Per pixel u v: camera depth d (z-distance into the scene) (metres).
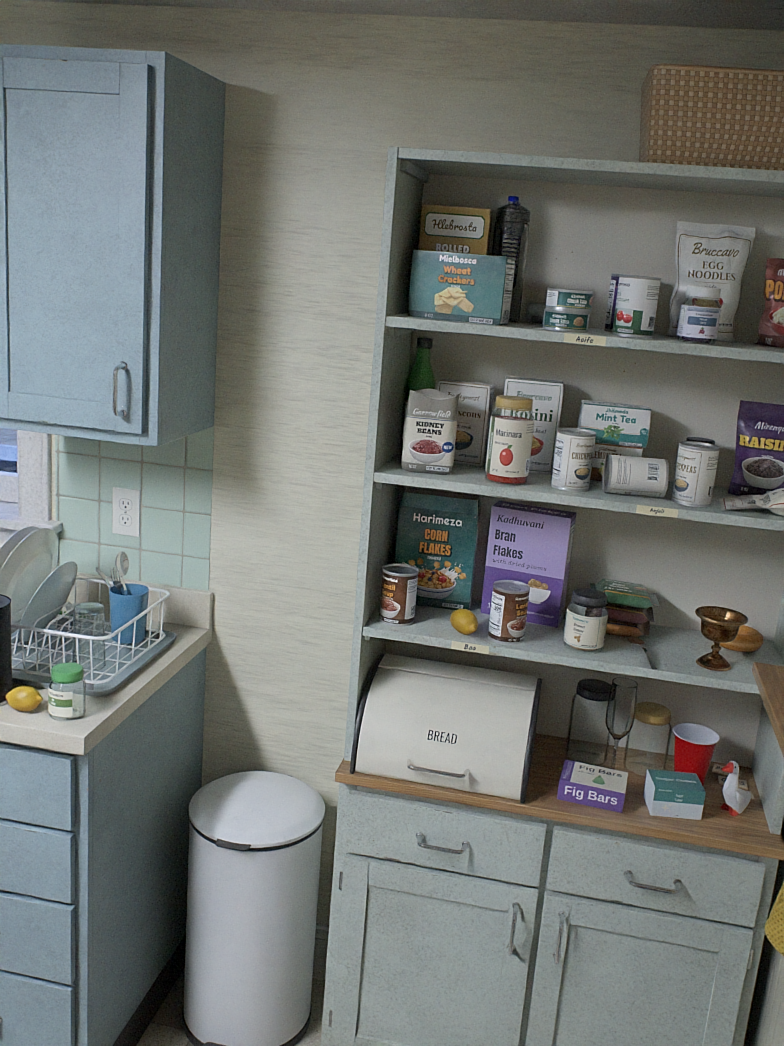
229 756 2.496
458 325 1.850
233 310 2.237
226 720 2.475
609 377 2.086
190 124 1.982
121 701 1.988
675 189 1.958
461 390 2.067
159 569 2.414
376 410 1.913
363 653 2.065
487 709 2.044
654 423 2.089
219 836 2.159
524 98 2.020
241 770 2.498
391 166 1.807
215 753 2.502
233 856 2.158
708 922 1.979
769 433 1.961
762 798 2.058
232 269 2.217
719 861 1.935
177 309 2.030
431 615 2.122
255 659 2.421
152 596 2.415
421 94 2.057
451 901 2.079
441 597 2.163
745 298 2.000
